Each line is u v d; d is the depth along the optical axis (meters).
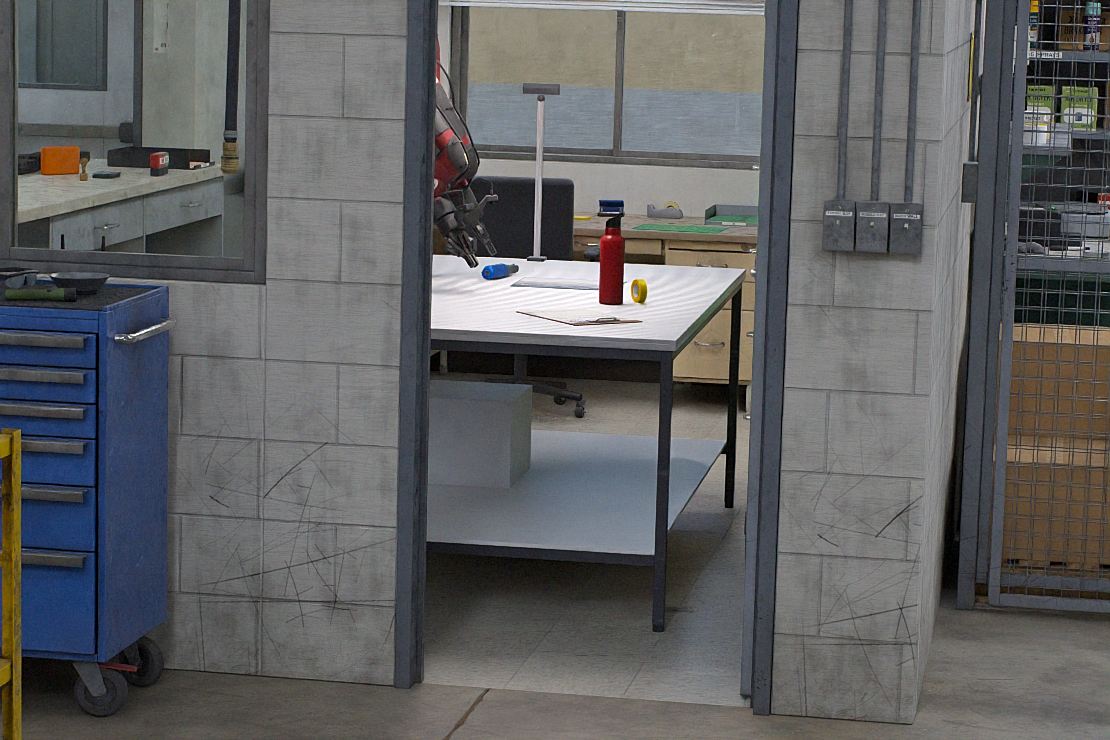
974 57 8.114
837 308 6.736
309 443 7.022
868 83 6.649
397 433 6.977
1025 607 8.021
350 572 7.049
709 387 12.262
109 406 6.543
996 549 8.012
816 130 6.687
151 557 6.911
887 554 6.797
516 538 7.817
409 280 6.908
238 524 7.085
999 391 7.949
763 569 6.847
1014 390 8.574
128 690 6.963
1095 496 8.110
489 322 7.863
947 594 8.302
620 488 8.607
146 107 12.594
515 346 7.685
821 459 6.794
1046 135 9.253
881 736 6.739
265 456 7.048
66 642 6.601
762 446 6.871
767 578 6.848
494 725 6.741
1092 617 8.054
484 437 8.540
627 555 7.714
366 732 6.648
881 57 6.605
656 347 7.610
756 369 6.927
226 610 7.123
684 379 11.590
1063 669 7.439
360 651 7.073
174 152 10.662
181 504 7.106
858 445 6.773
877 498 6.782
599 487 8.614
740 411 11.622
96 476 6.576
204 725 6.667
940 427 7.519
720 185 12.175
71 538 6.562
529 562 8.585
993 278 7.965
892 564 6.798
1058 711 7.011
